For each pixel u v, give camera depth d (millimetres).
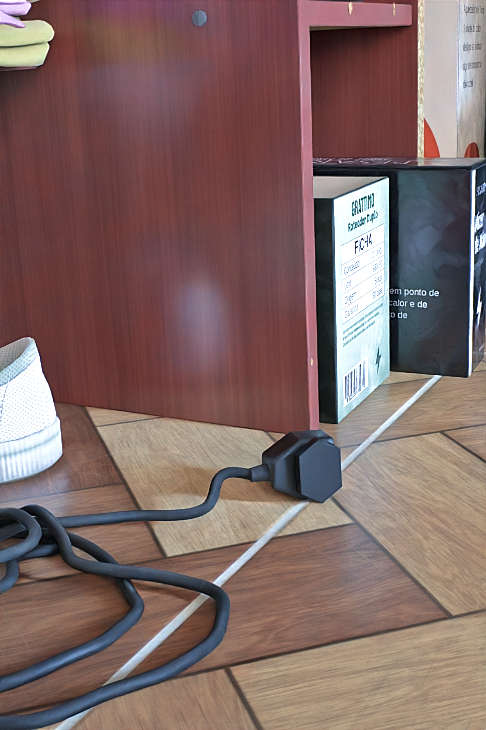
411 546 527
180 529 557
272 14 611
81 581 507
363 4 701
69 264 729
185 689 417
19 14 647
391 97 812
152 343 715
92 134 691
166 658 439
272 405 685
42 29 639
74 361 750
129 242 701
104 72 674
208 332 692
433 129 869
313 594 485
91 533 557
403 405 731
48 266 738
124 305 717
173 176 671
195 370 705
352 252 696
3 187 737
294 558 520
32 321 758
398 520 556
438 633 449
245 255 663
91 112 686
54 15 679
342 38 817
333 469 576
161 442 682
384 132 822
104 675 429
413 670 423
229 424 704
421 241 768
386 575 499
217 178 657
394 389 765
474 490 589
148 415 733
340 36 817
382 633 451
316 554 523
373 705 402
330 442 579
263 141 636
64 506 592
